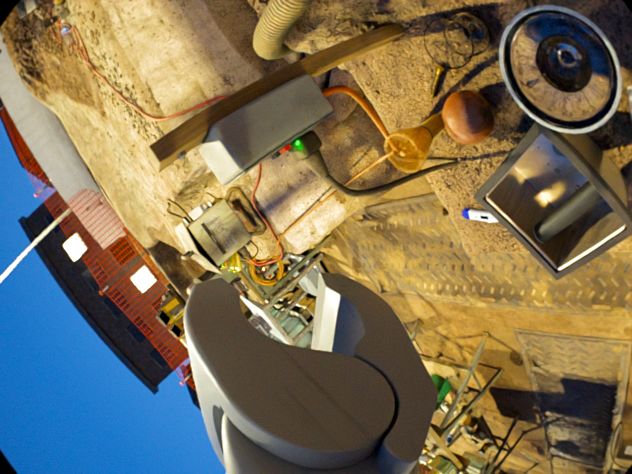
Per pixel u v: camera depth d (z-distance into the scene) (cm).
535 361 196.9
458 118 37.9
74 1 94.9
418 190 187.2
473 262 189.4
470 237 59.8
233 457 8.0
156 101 101.9
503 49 21.9
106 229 566.3
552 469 277.8
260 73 115.7
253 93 30.2
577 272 131.8
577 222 39.3
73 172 500.0
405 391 9.6
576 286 136.6
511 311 189.1
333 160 133.4
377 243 255.4
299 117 30.5
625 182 28.7
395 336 12.3
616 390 141.7
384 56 47.0
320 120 31.9
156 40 97.8
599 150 30.0
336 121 124.3
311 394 9.3
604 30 20.6
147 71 99.0
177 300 501.2
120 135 183.1
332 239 306.4
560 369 179.5
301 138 33.3
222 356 10.4
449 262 206.6
